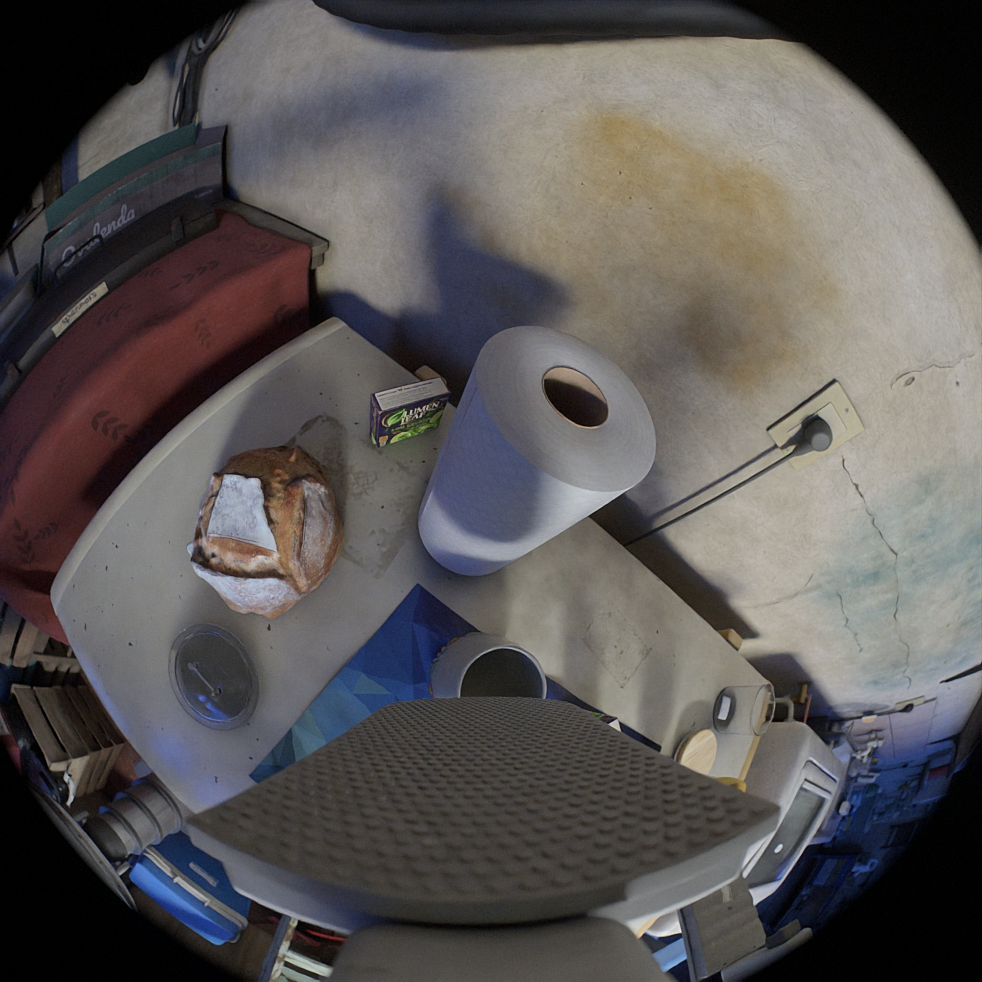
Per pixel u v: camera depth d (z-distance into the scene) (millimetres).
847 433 234
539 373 187
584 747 78
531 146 235
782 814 250
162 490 271
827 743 484
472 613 347
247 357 501
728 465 387
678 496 478
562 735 92
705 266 245
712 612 607
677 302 293
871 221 78
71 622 151
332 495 312
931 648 186
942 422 114
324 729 247
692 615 441
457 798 51
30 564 149
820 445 252
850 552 307
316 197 412
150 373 318
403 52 146
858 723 438
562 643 363
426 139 268
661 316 317
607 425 188
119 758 408
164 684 196
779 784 300
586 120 184
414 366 627
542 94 174
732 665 430
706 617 631
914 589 218
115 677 164
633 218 252
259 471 261
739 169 145
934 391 111
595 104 163
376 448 388
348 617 303
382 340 623
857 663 379
